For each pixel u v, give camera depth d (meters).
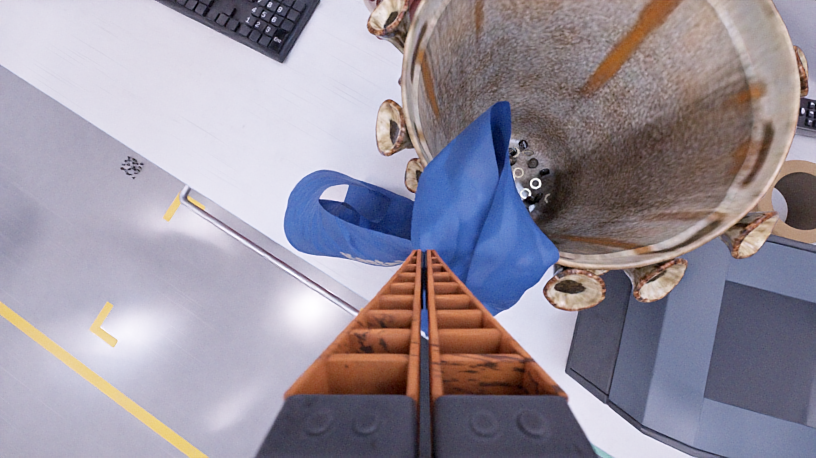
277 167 0.450
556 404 0.051
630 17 0.239
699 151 0.220
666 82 0.245
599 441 0.393
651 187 0.249
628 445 0.391
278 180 0.448
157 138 0.464
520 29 0.269
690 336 0.248
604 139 0.320
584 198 0.335
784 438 0.230
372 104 0.451
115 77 0.477
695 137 0.226
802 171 0.365
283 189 0.446
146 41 0.480
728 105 0.205
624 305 0.314
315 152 0.449
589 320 0.371
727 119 0.205
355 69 0.457
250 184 0.449
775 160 0.172
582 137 0.345
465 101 0.327
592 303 0.181
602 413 0.396
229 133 0.458
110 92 0.475
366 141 0.446
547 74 0.317
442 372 0.064
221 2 0.464
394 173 0.440
